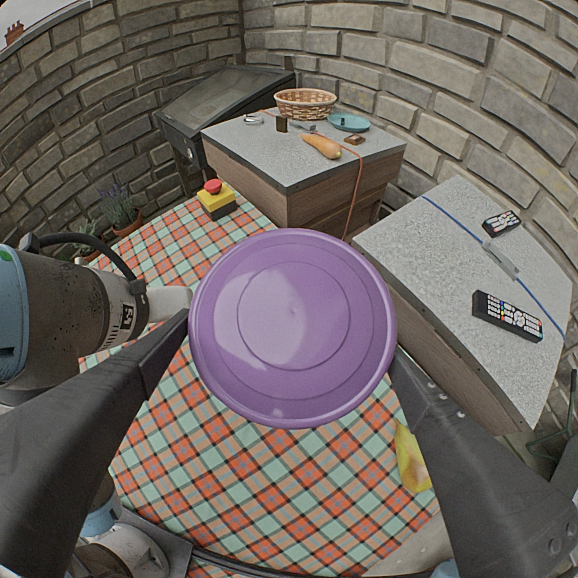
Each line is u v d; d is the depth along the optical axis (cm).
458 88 55.2
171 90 117.0
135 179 150.0
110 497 8.5
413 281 40.8
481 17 25.7
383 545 23.4
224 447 33.2
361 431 34.4
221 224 56.8
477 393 36.0
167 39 85.5
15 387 5.6
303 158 60.7
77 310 10.2
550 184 47.3
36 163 83.6
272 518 27.2
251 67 101.9
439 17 37.7
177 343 8.6
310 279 8.6
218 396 8.3
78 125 90.8
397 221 48.5
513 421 29.4
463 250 44.9
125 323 15.9
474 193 56.7
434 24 41.2
